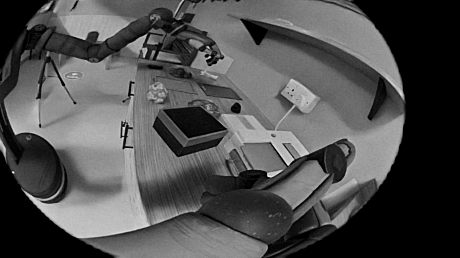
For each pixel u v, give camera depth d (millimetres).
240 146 416
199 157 434
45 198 419
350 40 387
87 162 966
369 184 234
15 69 263
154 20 370
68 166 856
